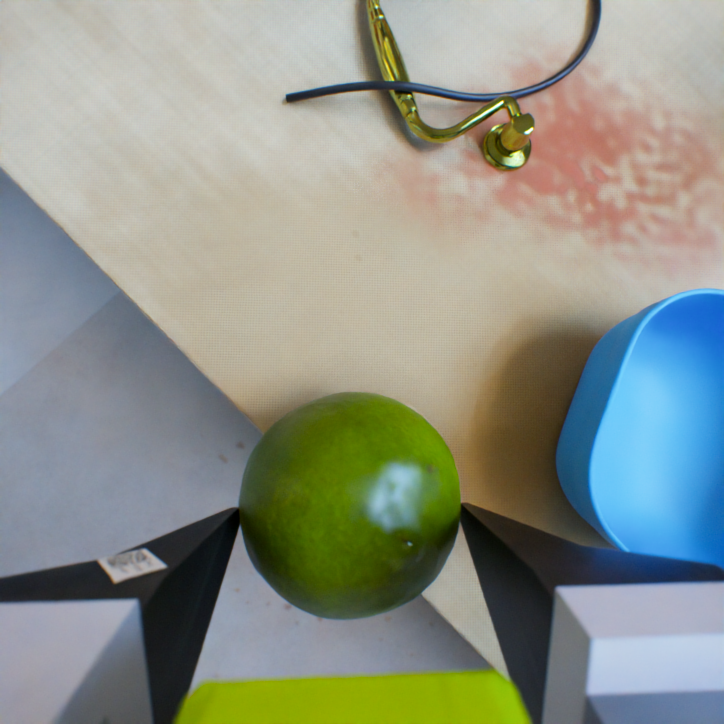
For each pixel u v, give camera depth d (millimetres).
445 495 114
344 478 103
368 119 184
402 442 111
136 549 93
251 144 181
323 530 101
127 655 65
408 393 178
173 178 178
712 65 195
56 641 61
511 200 186
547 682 75
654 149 191
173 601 82
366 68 186
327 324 178
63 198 175
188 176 178
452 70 188
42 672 56
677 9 196
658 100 193
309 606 110
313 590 104
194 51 182
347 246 180
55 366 923
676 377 178
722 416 178
